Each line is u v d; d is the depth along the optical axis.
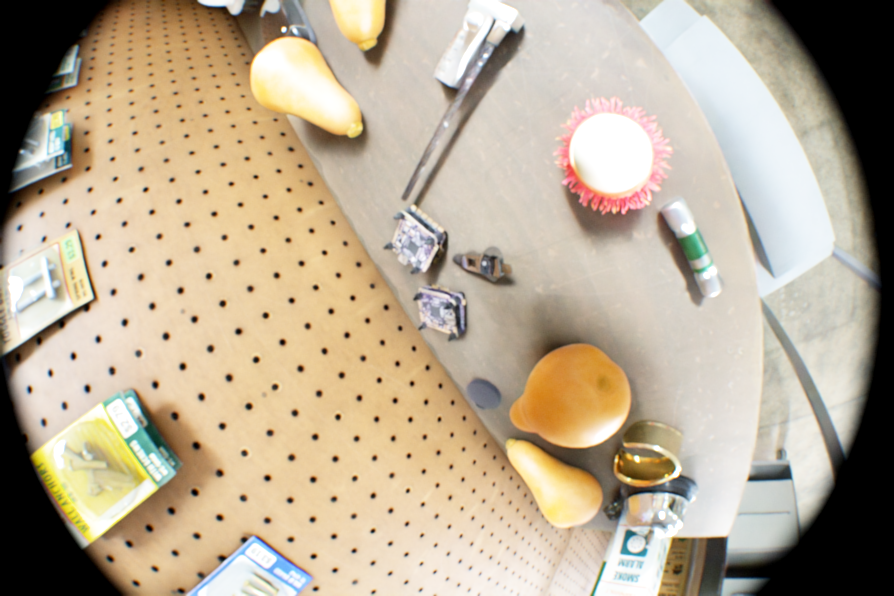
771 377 0.563
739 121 0.276
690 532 0.159
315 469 0.163
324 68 0.153
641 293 0.127
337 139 0.209
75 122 0.070
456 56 0.109
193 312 0.143
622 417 0.115
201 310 0.147
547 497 0.194
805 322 0.416
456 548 0.204
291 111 0.164
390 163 0.189
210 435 0.125
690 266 0.103
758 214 0.327
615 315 0.142
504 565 0.228
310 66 0.144
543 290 0.166
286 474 0.148
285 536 0.126
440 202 0.181
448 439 0.251
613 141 0.073
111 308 0.098
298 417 0.171
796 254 0.279
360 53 0.151
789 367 0.492
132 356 0.103
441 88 0.137
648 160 0.077
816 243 0.228
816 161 0.243
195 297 0.146
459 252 0.192
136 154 0.122
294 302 0.199
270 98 0.151
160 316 0.125
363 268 0.253
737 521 0.441
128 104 0.111
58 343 0.061
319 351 0.200
